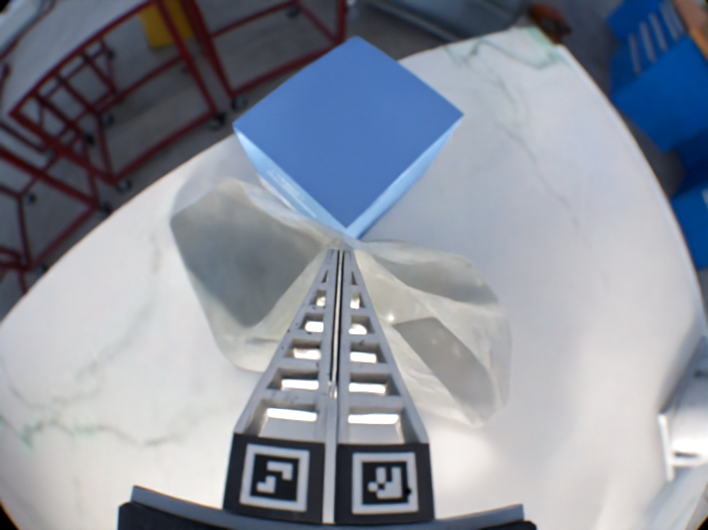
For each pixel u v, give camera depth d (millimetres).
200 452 254
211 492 246
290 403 83
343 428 77
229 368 272
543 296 308
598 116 366
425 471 69
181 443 253
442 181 319
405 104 206
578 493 271
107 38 1308
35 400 234
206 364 270
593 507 268
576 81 374
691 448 232
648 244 337
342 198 191
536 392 291
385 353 98
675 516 263
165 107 1246
